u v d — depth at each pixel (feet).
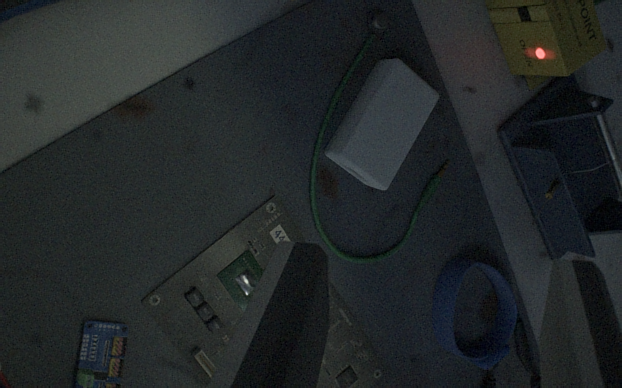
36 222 1.263
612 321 0.362
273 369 0.336
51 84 1.253
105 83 1.297
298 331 0.372
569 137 1.795
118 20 1.293
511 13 1.602
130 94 1.321
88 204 1.303
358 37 1.511
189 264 1.401
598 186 1.868
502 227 1.768
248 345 0.351
